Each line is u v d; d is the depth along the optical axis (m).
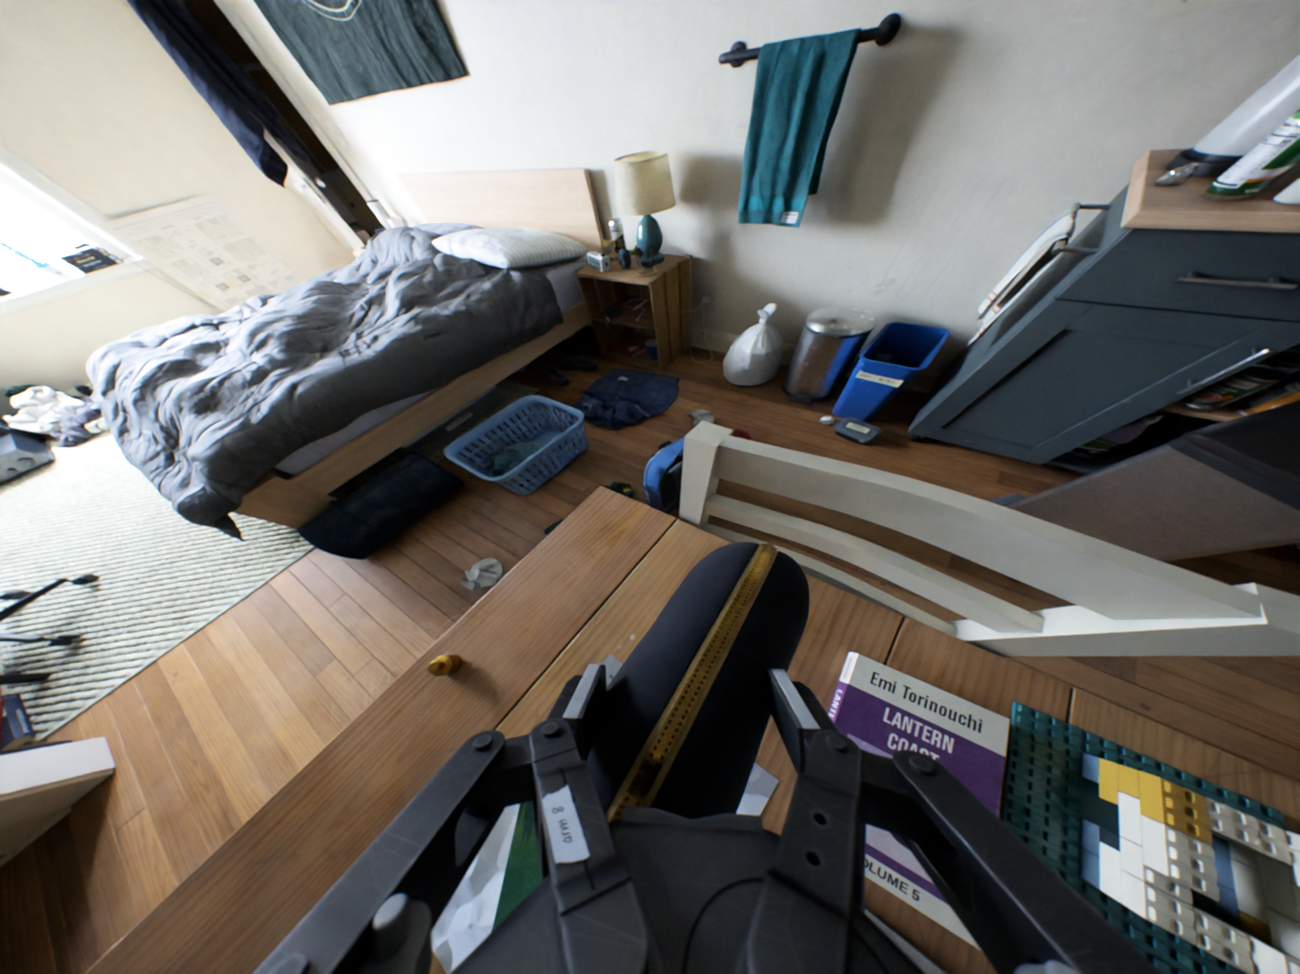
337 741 0.373
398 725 0.375
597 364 1.979
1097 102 0.754
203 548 1.486
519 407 1.491
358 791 0.344
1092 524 0.769
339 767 0.358
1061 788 0.284
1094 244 0.737
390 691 0.398
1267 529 0.556
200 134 2.235
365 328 1.345
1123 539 0.730
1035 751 0.297
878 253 1.185
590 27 1.044
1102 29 0.685
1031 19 0.711
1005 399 0.990
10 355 2.151
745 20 0.891
